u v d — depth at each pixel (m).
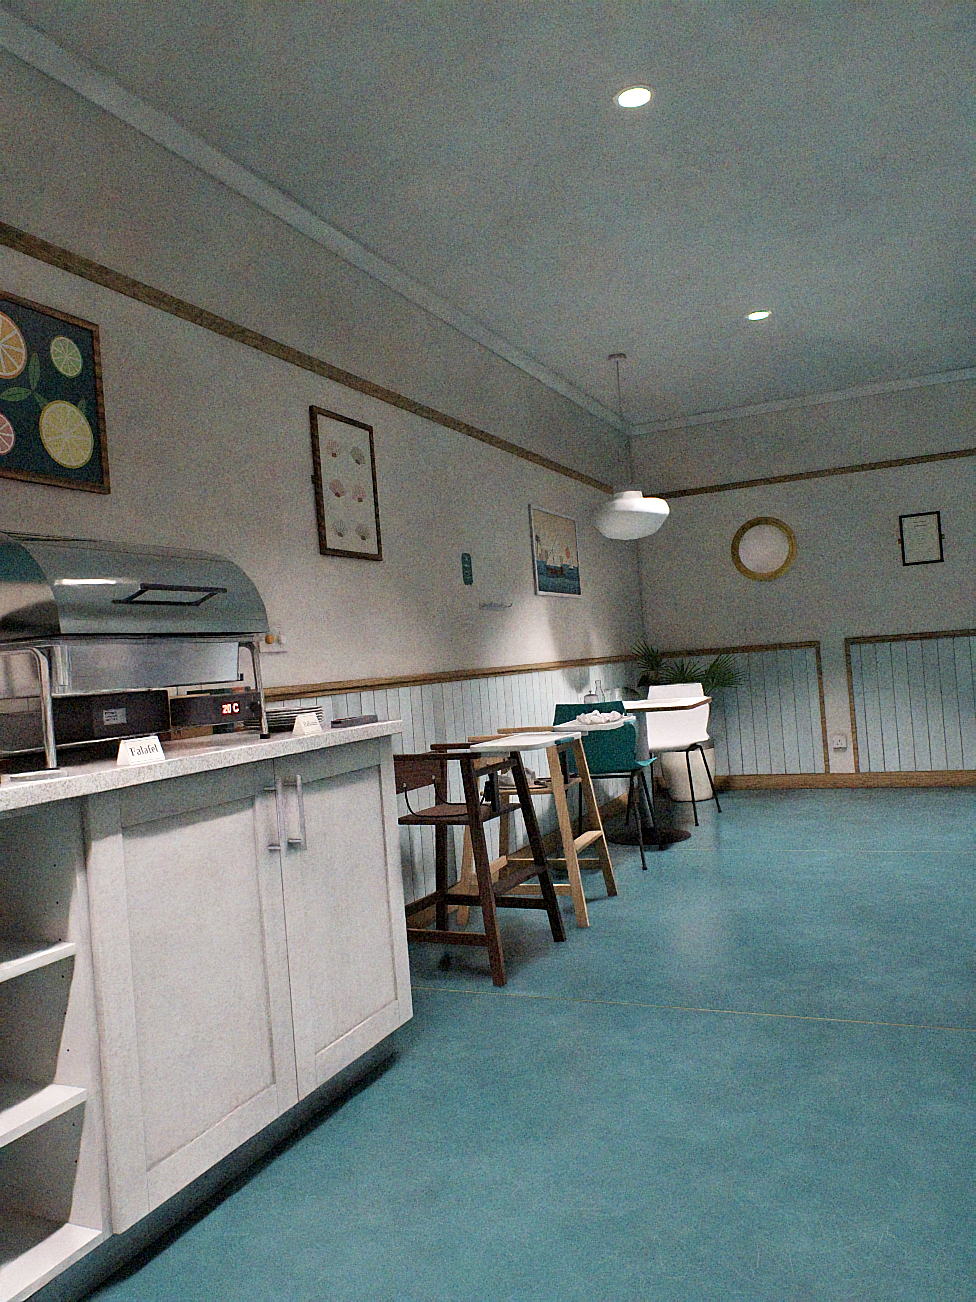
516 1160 2.053
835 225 3.955
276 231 3.377
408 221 3.629
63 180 2.533
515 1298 1.610
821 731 6.743
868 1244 1.681
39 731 2.321
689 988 3.004
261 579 3.160
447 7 2.464
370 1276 1.698
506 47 2.643
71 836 1.696
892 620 6.547
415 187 3.376
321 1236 1.830
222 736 2.493
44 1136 1.740
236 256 3.165
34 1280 1.561
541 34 2.599
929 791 6.278
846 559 6.656
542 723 5.269
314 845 2.311
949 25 2.695
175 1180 1.824
